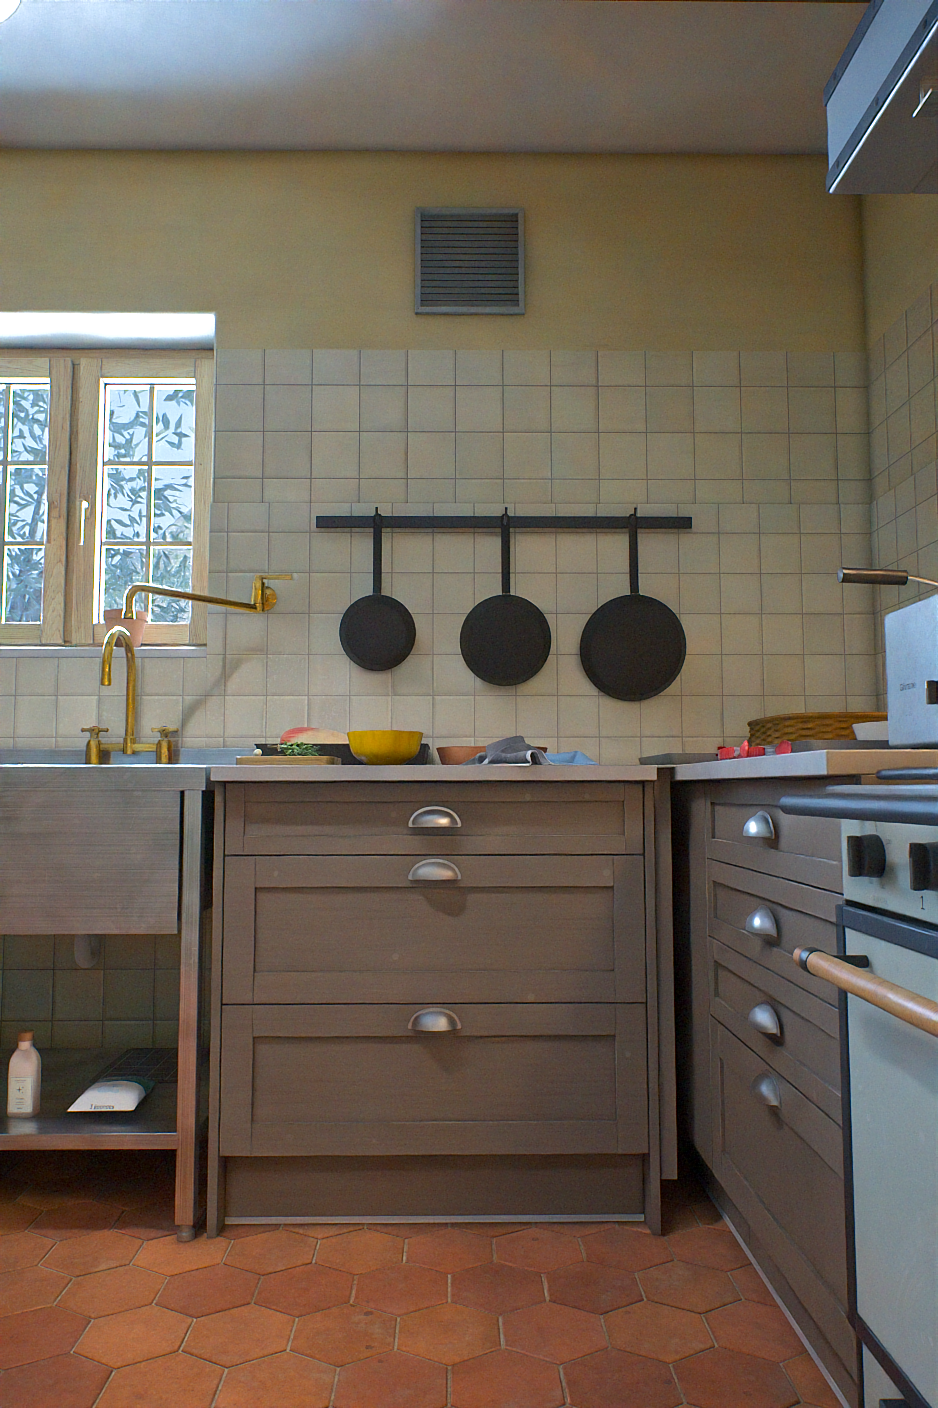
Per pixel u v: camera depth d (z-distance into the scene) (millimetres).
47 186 2787
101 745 2593
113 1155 2372
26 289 2762
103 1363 1513
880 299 2687
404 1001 1970
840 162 1294
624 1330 1599
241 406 2743
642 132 2730
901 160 1269
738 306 2785
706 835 1900
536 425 2750
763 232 2804
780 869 1475
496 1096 1966
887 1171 1020
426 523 2680
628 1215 2004
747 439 2755
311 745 2162
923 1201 942
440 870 1969
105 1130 1945
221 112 2647
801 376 2771
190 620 2898
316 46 2412
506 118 2672
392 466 2735
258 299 2768
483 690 2680
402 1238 1936
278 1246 1895
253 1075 1963
